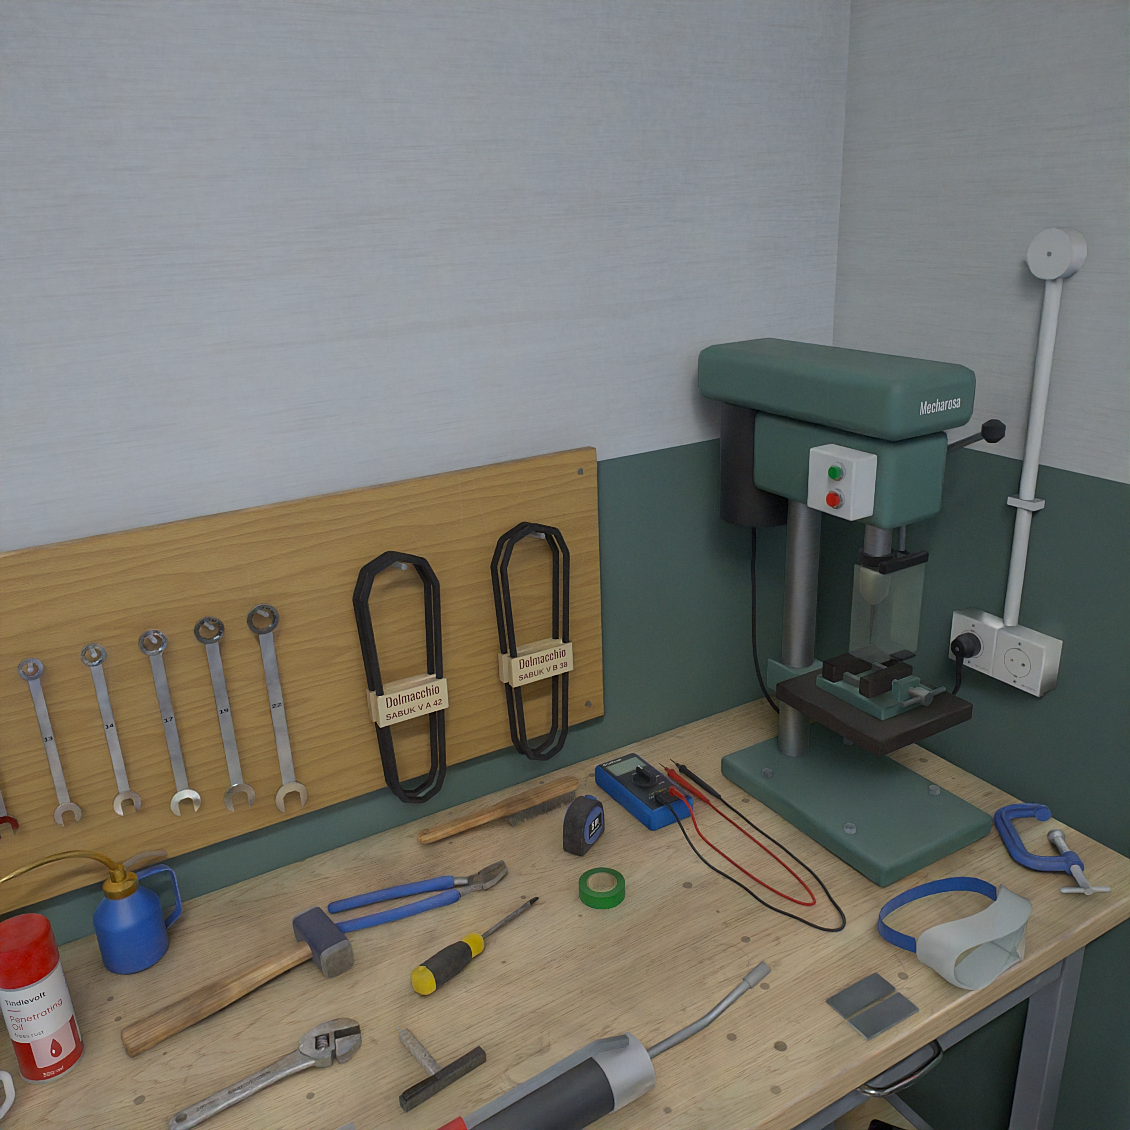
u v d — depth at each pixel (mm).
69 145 1039
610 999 1153
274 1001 1171
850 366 1244
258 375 1203
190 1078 1072
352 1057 1090
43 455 1109
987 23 1308
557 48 1277
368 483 1315
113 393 1127
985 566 1492
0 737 1141
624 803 1497
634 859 1394
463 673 1439
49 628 1134
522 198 1311
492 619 1438
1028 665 1415
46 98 1017
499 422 1388
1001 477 1436
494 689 1475
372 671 1298
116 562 1151
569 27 1277
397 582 1343
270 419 1226
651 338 1477
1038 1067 1452
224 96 1099
